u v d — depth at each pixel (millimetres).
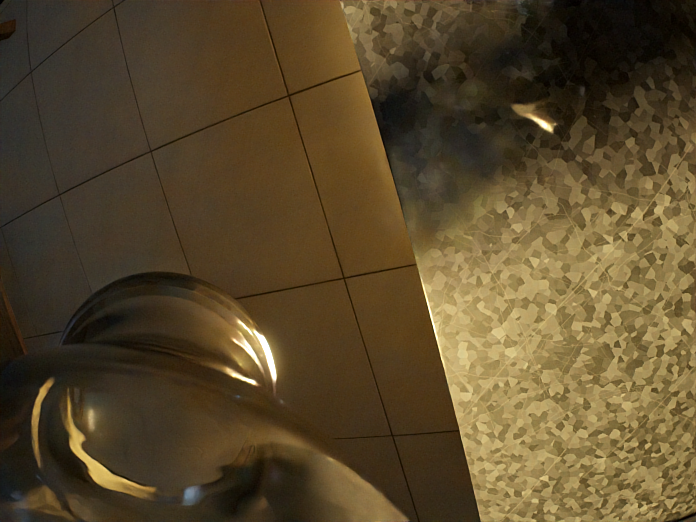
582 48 155
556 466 204
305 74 1077
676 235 162
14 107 1417
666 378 177
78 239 1460
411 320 1168
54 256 1525
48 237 1511
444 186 186
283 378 1341
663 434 183
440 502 1301
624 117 157
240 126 1165
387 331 1197
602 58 153
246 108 1146
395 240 1124
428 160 185
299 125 1117
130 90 1238
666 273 167
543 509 213
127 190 1335
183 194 1275
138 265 1399
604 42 151
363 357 1240
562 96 162
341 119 1082
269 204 1201
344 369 1268
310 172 1143
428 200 190
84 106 1307
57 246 1506
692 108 146
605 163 164
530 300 188
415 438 1263
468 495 1264
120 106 1263
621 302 176
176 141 1237
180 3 1119
